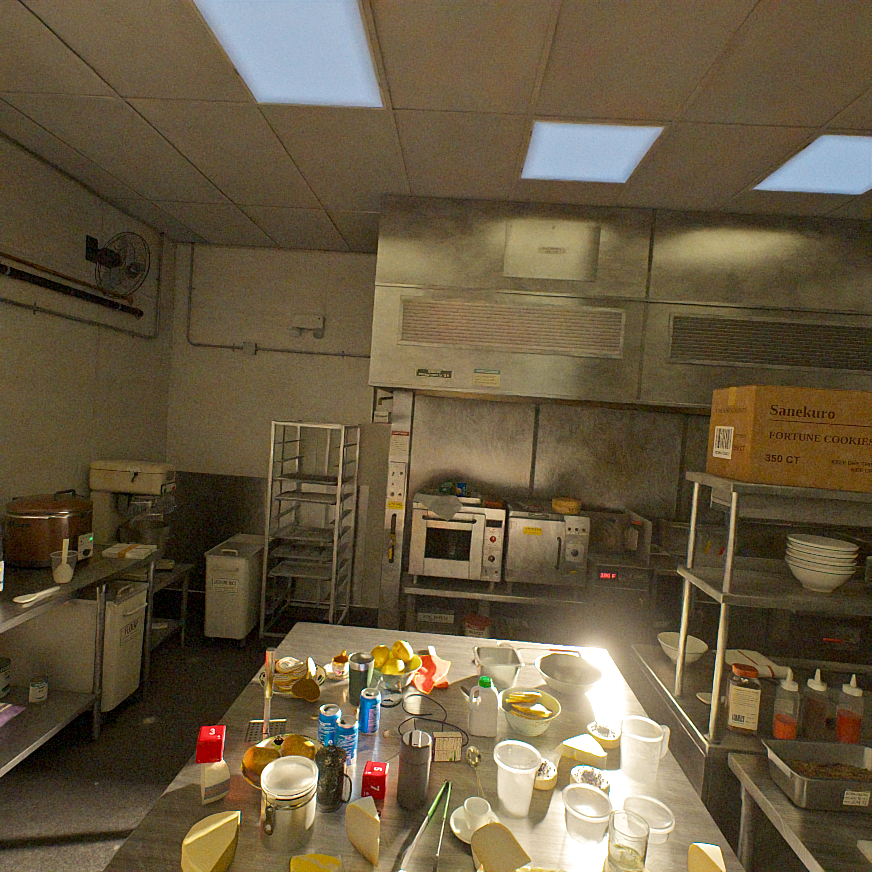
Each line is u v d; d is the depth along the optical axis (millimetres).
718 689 1654
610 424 4469
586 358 3235
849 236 3132
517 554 3752
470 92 2185
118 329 3873
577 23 1766
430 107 2313
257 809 1308
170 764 2701
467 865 1188
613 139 2451
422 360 3286
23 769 2592
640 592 3718
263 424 4624
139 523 3842
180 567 3933
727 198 2991
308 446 4611
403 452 3766
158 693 3335
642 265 3198
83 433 3630
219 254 4589
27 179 3025
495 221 3233
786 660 2318
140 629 3148
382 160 2831
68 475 3518
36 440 3228
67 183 3324
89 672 2911
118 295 3846
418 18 1796
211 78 2215
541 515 3782
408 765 1333
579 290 3223
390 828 1278
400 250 3268
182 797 1329
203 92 2321
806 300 3158
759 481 1628
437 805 1364
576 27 1785
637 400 3219
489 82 2111
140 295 4146
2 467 3000
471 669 2113
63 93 2409
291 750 1436
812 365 3163
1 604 2315
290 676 1841
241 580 3910
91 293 3607
